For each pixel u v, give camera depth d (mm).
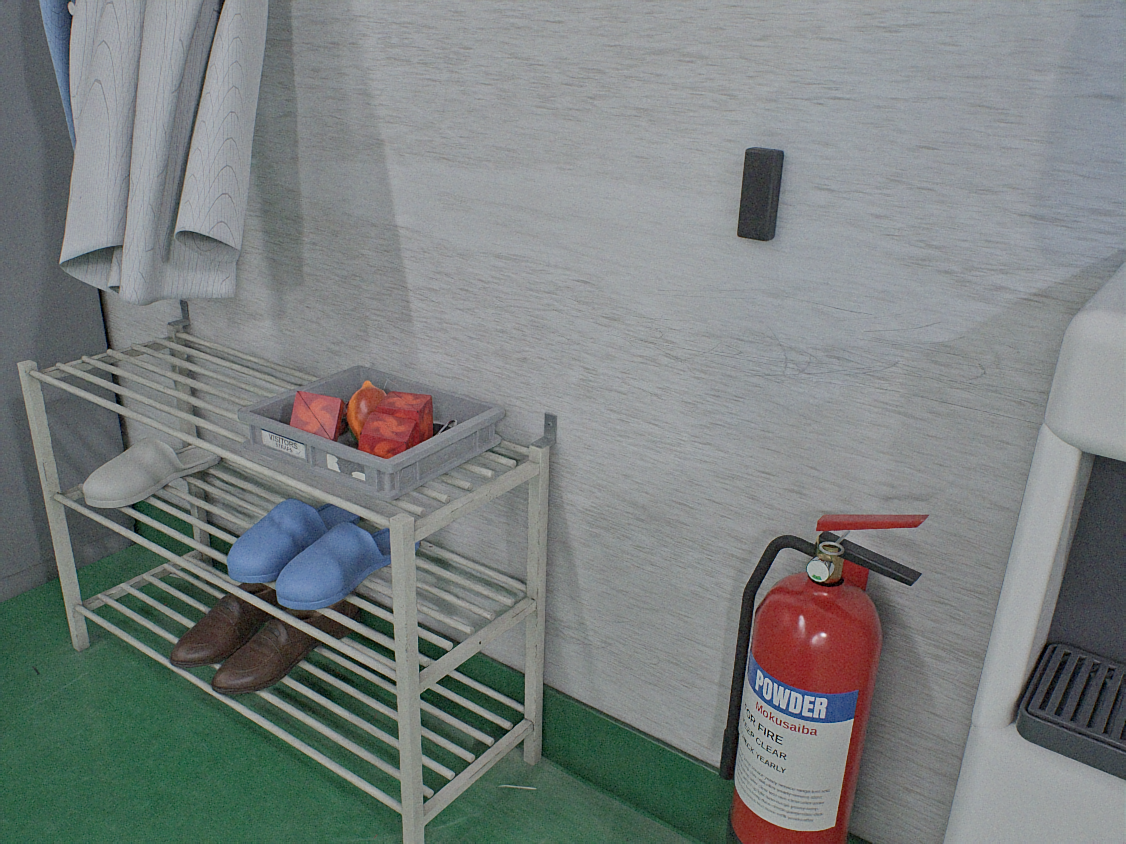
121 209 1304
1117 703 807
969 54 979
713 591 1367
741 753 1232
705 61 1140
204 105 1248
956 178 1021
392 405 1347
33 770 1610
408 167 1455
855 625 1108
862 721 1159
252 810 1545
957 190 1024
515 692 1659
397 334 1578
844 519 1099
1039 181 978
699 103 1160
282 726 1720
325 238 1607
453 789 1476
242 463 1387
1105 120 930
